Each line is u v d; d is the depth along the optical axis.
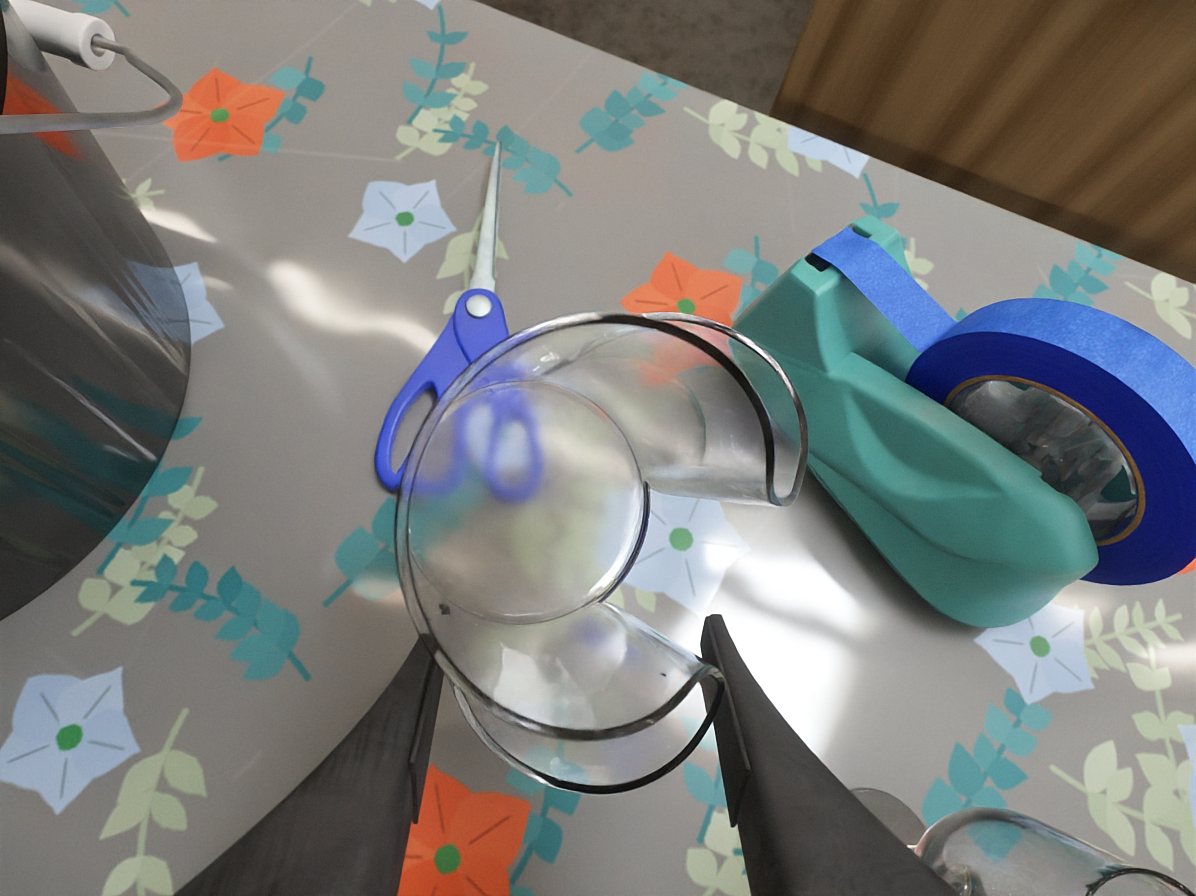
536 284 0.396
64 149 0.253
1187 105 0.503
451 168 0.417
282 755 0.303
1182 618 0.365
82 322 0.263
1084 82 0.515
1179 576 0.373
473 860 0.297
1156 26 0.469
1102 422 0.258
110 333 0.282
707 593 0.345
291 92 0.424
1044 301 0.274
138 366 0.305
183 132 0.407
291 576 0.329
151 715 0.304
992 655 0.349
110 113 0.207
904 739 0.331
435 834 0.299
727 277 0.410
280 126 0.415
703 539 0.354
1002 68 0.527
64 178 0.250
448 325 0.370
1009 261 0.434
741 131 0.448
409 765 0.148
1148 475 0.255
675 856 0.305
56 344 0.252
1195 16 0.457
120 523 0.330
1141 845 0.325
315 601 0.326
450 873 0.295
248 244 0.386
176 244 0.382
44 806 0.289
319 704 0.312
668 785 0.314
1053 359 0.259
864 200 0.439
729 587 0.347
